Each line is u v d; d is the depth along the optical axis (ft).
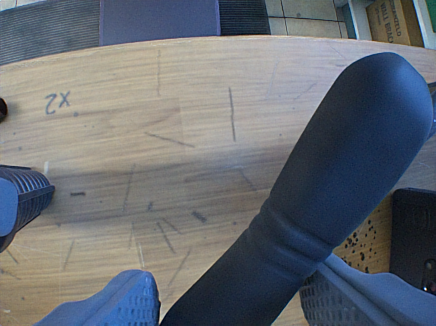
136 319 0.226
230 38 0.681
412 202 0.702
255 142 0.705
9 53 2.997
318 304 0.228
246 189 0.705
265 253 0.221
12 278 0.593
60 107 0.607
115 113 0.635
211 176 0.686
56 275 0.618
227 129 0.689
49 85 0.599
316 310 0.234
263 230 0.231
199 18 2.696
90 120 0.624
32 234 0.603
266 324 0.242
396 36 3.142
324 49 0.735
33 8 3.023
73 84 0.611
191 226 0.682
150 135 0.654
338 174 0.200
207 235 0.690
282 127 0.717
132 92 0.641
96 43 3.236
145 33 2.598
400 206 0.748
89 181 0.629
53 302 0.617
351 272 0.204
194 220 0.683
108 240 0.643
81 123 0.620
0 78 0.569
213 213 0.691
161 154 0.661
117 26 2.537
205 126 0.679
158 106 0.654
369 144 0.194
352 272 0.203
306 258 0.221
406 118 0.188
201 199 0.684
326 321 0.208
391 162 0.198
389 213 0.803
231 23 3.568
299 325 0.757
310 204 0.206
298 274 0.224
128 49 0.633
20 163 0.592
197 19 2.692
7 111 0.579
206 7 2.704
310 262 0.222
